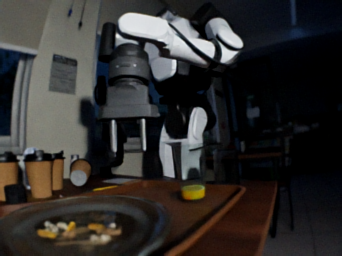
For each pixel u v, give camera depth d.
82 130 0.850
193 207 0.291
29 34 0.586
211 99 2.453
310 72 4.322
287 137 3.352
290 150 1.461
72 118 0.810
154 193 0.411
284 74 4.649
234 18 2.344
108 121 0.326
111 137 0.317
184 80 0.641
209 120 0.790
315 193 1.794
